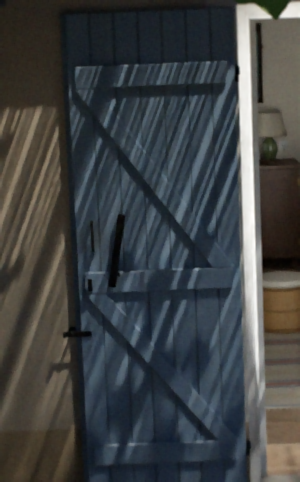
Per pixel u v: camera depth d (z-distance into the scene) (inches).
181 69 207.93
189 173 211.71
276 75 422.45
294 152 426.87
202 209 212.76
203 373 217.63
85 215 212.84
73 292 217.45
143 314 215.81
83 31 207.62
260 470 230.21
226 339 216.62
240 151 213.30
